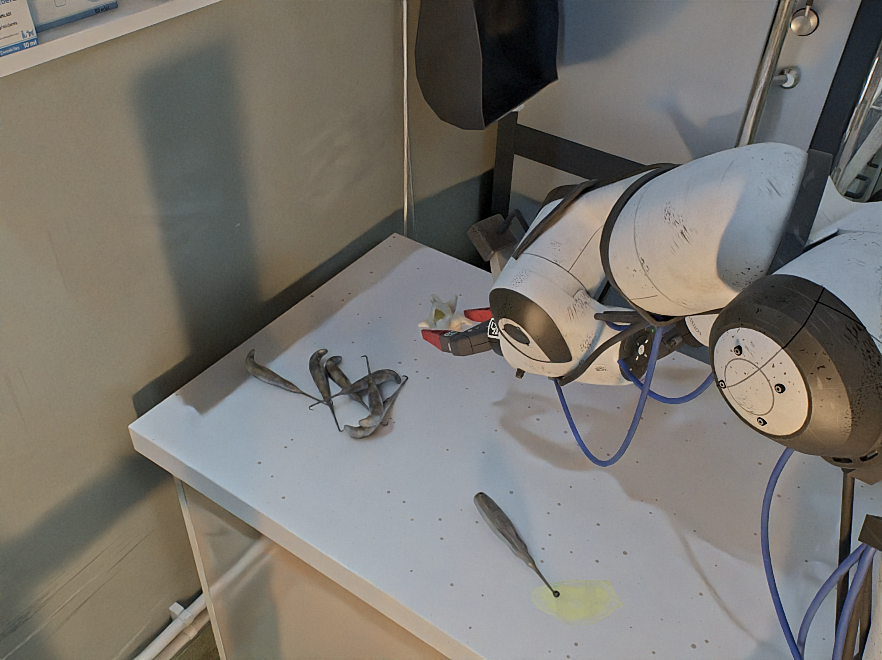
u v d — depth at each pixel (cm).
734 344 48.4
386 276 161.7
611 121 177.9
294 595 135.0
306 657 146.3
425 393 137.4
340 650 135.8
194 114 125.3
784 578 112.8
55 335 120.1
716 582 111.9
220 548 143.0
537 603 108.5
